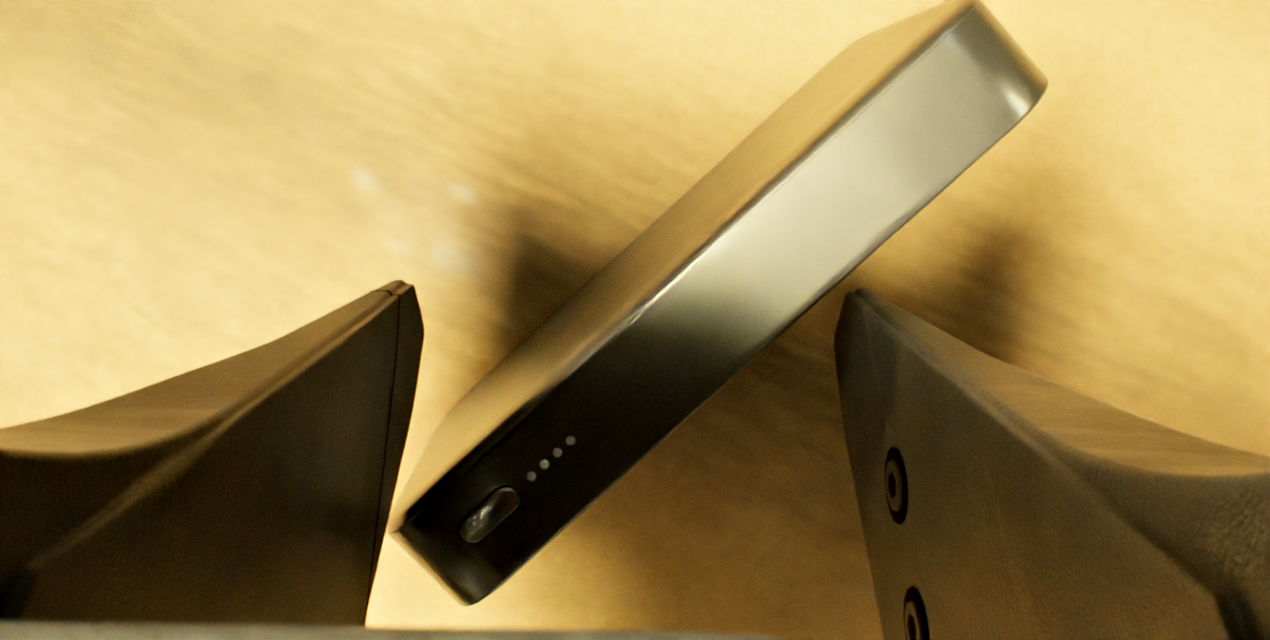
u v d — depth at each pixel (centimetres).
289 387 9.9
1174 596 6.5
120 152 19.6
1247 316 20.7
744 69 19.8
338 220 19.9
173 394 9.3
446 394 20.4
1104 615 7.4
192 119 19.6
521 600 21.0
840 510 21.0
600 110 19.8
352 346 11.8
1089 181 20.3
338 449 11.5
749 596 21.2
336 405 11.4
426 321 20.2
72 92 19.5
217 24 19.4
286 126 19.7
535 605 21.1
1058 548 8.1
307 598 10.9
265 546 9.6
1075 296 20.6
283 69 19.5
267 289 20.0
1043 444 8.5
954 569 10.4
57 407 20.2
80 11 19.3
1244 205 20.5
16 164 19.6
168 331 20.1
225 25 19.4
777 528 21.0
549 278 20.2
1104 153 20.2
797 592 21.2
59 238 19.8
